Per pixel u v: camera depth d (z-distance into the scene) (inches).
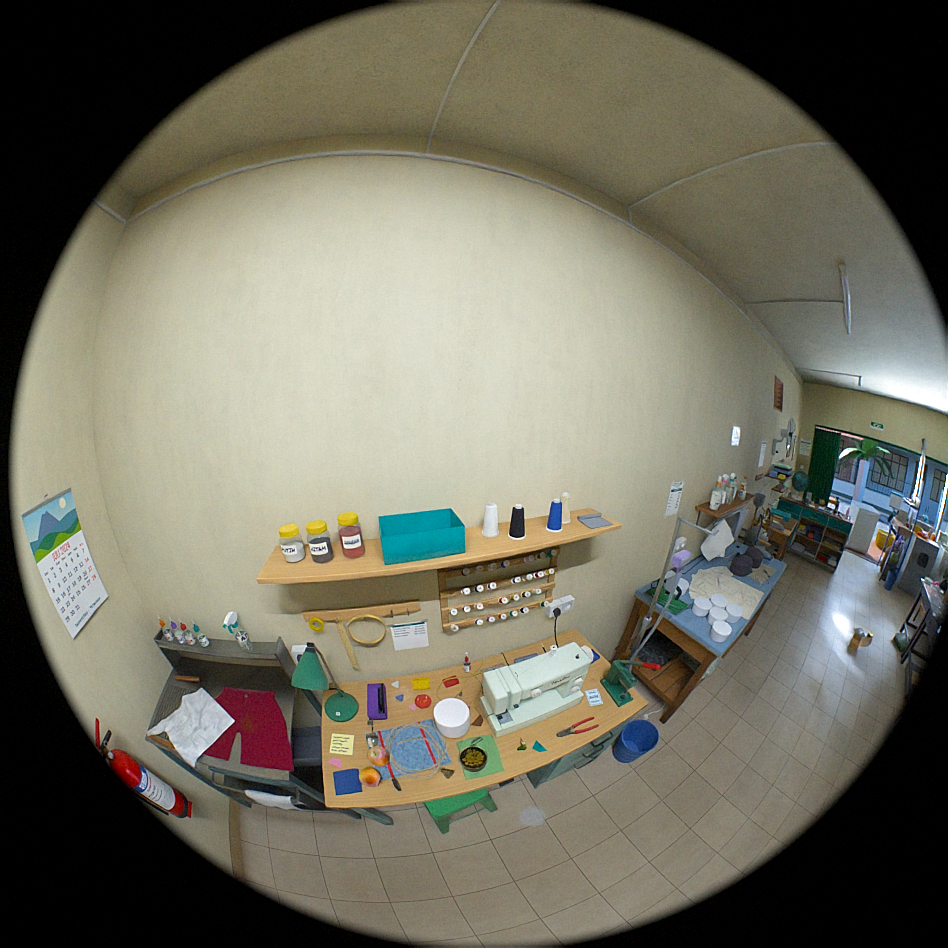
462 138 21.88
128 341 13.04
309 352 25.96
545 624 50.13
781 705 31.08
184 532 22.96
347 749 23.47
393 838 19.14
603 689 36.16
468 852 18.06
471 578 40.84
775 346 75.84
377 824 21.73
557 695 33.82
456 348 32.16
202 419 22.04
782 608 69.08
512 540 34.85
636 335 41.91
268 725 20.40
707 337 50.76
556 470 41.73
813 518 90.58
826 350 55.85
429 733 28.68
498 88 11.69
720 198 22.03
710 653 37.93
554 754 25.52
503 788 34.20
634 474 48.92
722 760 26.23
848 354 45.27
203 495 23.74
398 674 40.65
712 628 39.31
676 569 40.99
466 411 34.58
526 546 33.33
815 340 54.46
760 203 17.21
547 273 33.62
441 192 25.28
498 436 36.97
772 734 24.42
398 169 22.03
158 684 14.56
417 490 34.67
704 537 70.38
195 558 24.13
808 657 40.13
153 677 14.24
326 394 27.94
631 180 26.98
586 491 45.07
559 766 29.01
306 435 28.09
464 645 43.99
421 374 31.46
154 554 20.58
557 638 49.58
